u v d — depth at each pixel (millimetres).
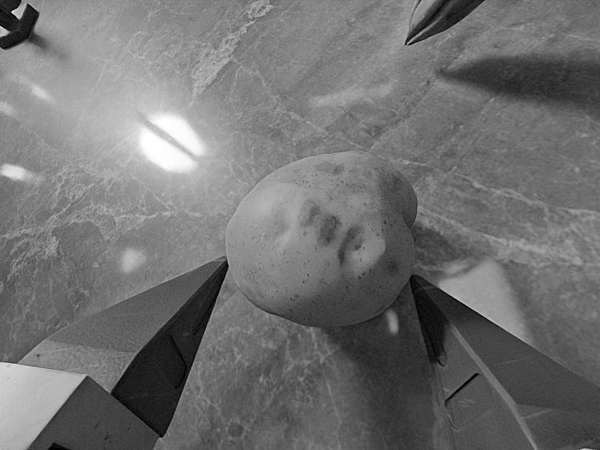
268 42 191
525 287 103
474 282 109
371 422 105
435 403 101
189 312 70
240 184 161
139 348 52
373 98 150
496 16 141
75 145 228
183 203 170
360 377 111
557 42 127
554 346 95
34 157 243
